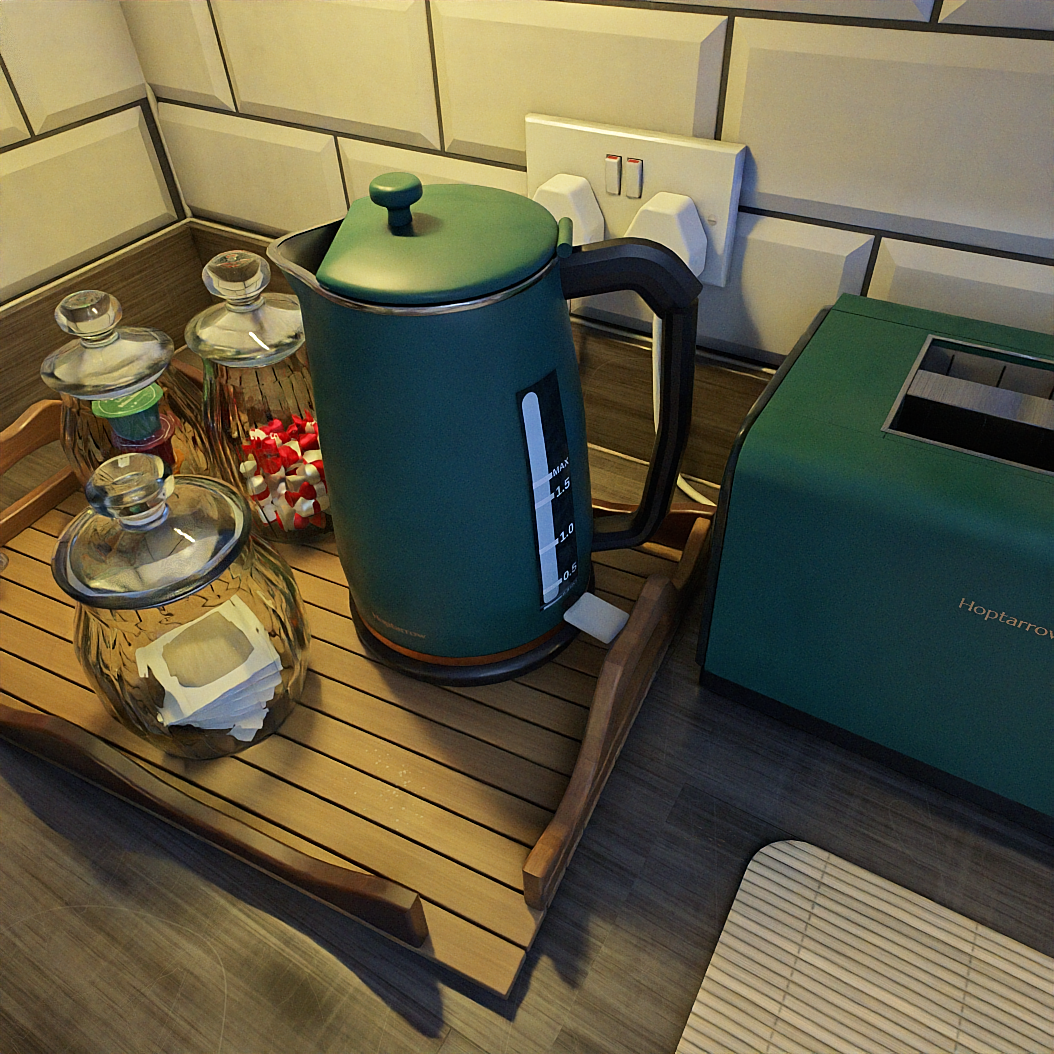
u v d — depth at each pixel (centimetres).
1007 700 38.6
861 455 37.0
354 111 62.6
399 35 56.9
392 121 61.3
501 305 36.4
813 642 42.8
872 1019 37.3
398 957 40.3
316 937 41.1
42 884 43.7
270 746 47.8
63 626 55.2
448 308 35.5
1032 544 33.7
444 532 42.1
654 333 57.3
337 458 42.4
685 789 46.1
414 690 50.3
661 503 48.0
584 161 54.3
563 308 40.5
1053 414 38.5
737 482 39.1
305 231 41.5
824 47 44.5
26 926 42.2
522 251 37.1
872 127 45.5
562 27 50.9
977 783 42.7
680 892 42.0
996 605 35.9
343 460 42.0
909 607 38.3
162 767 47.2
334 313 37.2
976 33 41.4
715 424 61.1
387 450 39.8
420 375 37.3
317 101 63.8
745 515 40.1
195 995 39.5
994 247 46.3
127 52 70.1
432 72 57.9
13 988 40.1
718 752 47.7
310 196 70.1
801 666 44.3
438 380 37.4
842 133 46.4
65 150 68.4
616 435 66.8
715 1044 36.8
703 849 43.6
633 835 44.3
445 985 39.3
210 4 64.5
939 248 47.8
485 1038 37.7
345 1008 38.8
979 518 34.5
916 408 40.4
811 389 40.8
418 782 45.8
